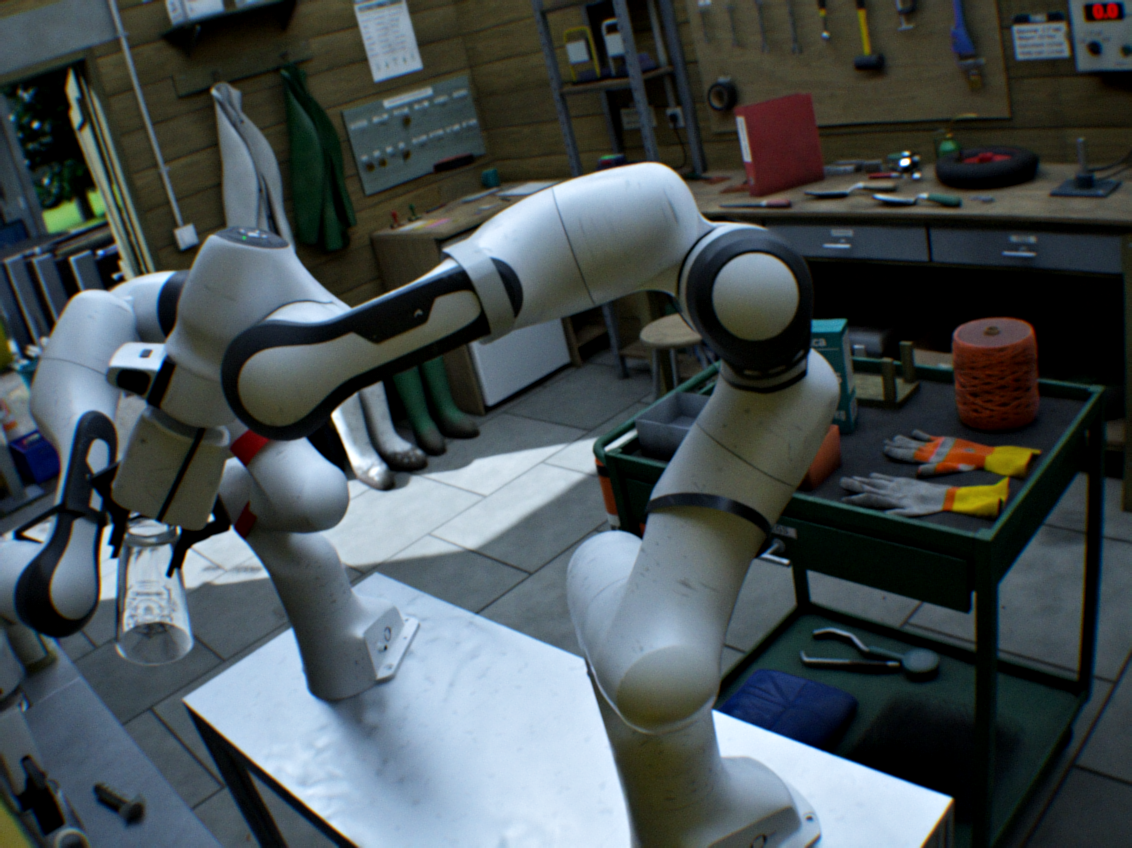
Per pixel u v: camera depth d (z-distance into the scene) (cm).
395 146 464.5
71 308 110.9
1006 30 287.7
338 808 125.2
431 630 160.6
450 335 77.3
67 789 122.3
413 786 126.3
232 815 241.5
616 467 185.0
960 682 203.0
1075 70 276.6
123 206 389.1
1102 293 303.1
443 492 394.0
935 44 307.0
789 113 329.5
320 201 428.4
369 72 449.8
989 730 143.0
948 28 300.7
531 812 117.1
